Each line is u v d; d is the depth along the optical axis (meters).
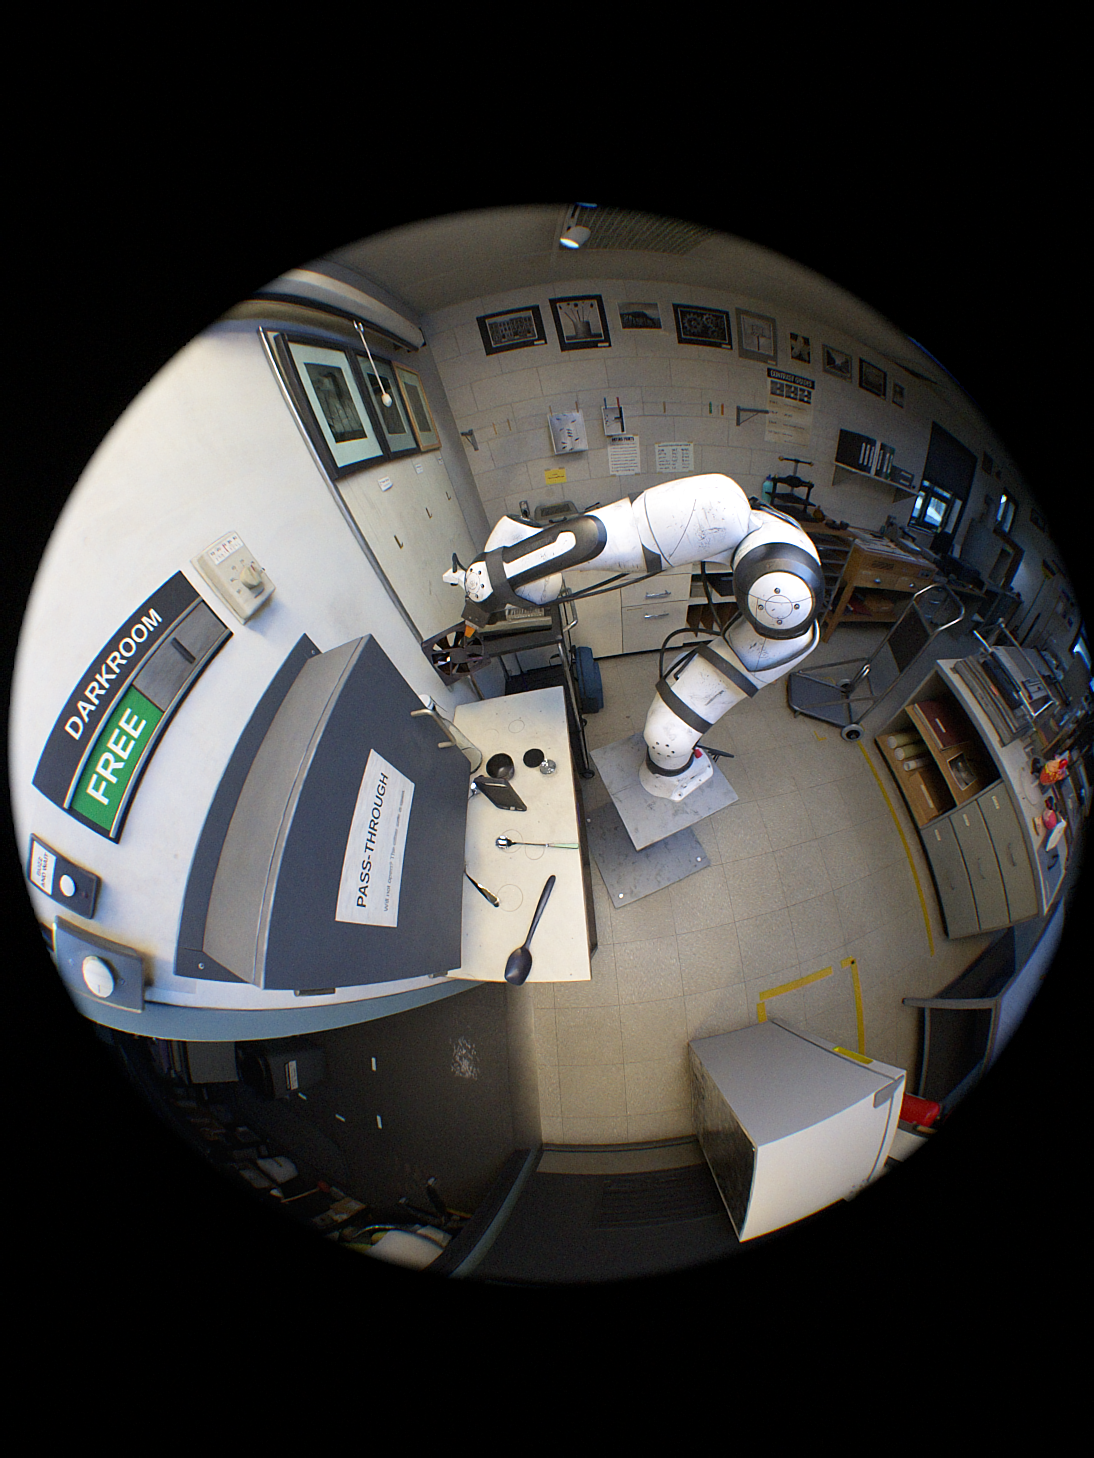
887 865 1.031
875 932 0.881
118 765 0.108
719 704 0.452
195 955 0.140
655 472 1.506
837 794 1.339
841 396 0.648
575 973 0.519
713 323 0.540
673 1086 0.790
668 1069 0.848
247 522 0.246
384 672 0.409
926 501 1.054
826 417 0.849
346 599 0.499
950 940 0.611
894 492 1.085
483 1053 1.016
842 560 1.409
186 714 0.197
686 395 1.023
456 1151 0.662
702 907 1.245
